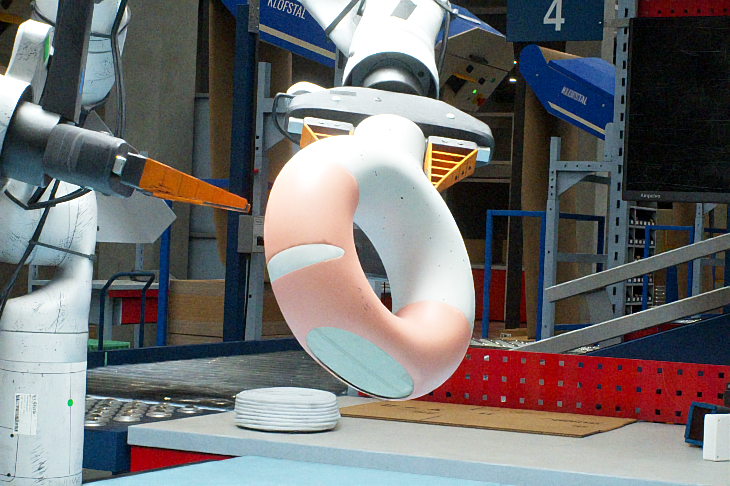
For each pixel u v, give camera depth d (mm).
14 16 3820
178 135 11786
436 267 1117
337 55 5903
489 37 6068
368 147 1087
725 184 2838
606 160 8878
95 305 10128
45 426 1707
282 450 2570
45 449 1708
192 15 11890
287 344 4720
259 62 6042
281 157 6728
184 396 3244
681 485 2295
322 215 1027
